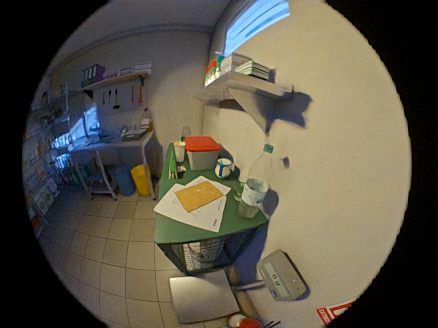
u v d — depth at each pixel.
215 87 0.343
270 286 0.248
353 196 0.134
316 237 0.218
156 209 0.442
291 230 0.323
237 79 0.234
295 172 0.327
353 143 0.136
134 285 0.464
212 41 1.032
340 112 0.154
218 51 0.873
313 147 0.256
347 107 0.131
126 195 1.424
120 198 1.357
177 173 0.710
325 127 0.208
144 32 0.709
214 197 0.549
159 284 0.565
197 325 0.266
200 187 0.606
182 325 0.243
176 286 0.552
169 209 0.455
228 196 0.574
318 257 0.186
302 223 0.282
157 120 1.525
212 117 1.228
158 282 0.579
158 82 1.252
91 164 1.375
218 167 0.683
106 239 0.747
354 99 0.105
